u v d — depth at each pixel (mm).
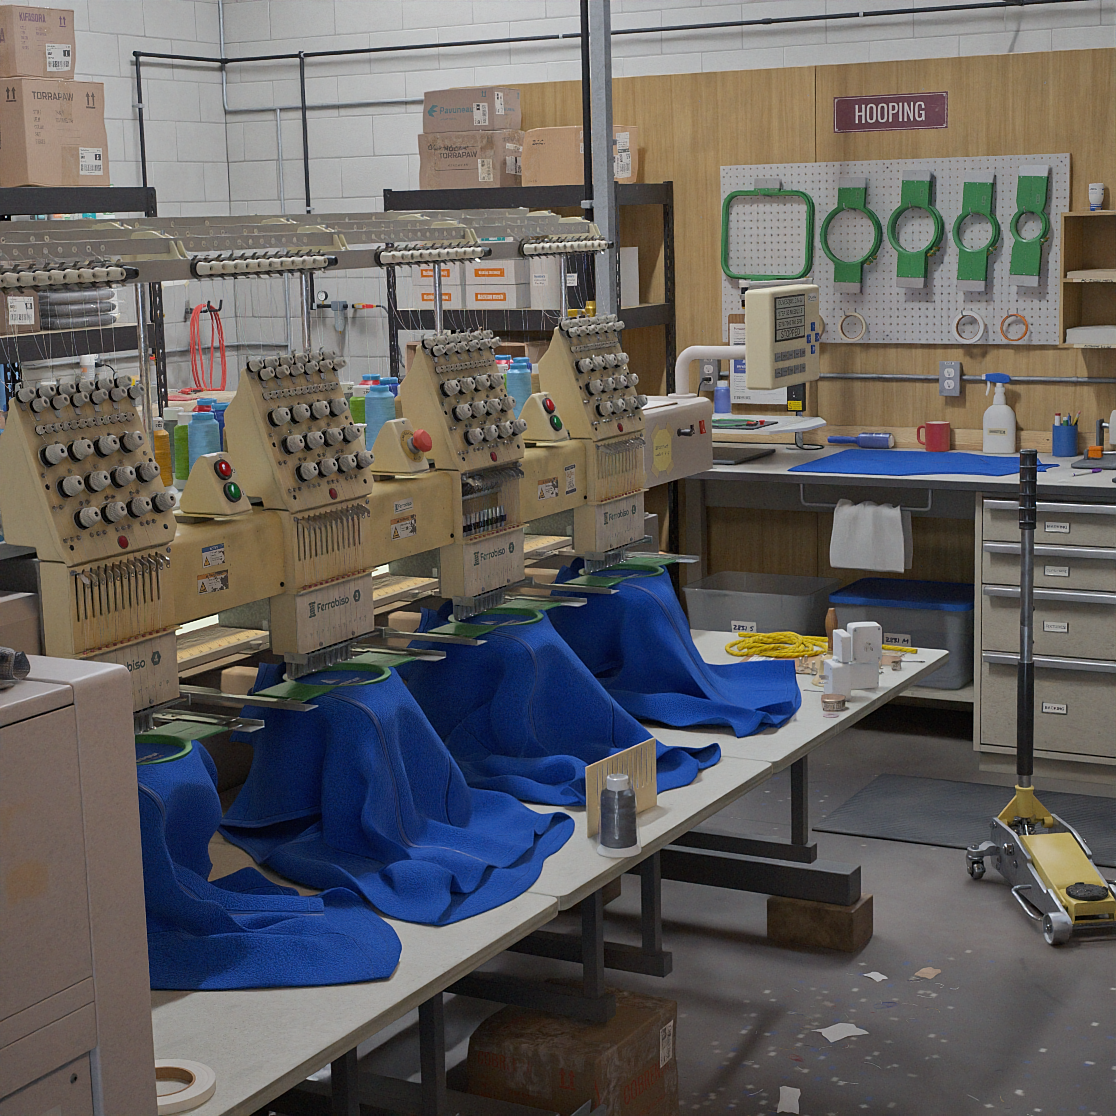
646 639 3990
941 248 6771
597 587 3962
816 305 4894
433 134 7258
